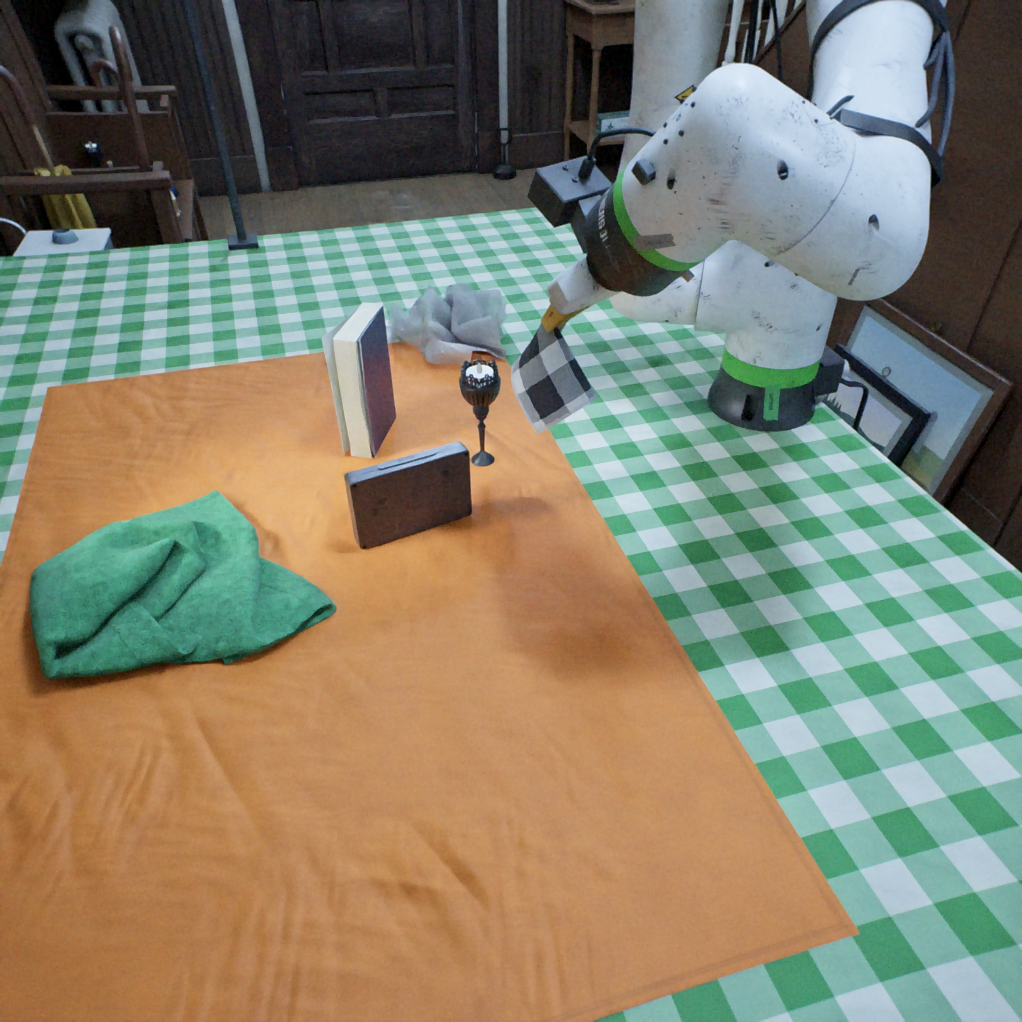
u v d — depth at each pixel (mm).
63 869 693
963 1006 616
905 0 728
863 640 883
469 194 4137
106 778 757
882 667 854
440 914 659
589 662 858
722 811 727
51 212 2231
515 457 1148
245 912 662
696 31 929
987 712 811
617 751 775
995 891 678
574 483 1101
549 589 943
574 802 734
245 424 1215
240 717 807
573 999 612
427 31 3966
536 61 4146
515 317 1490
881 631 893
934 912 664
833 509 1056
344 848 702
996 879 685
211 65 3794
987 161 1810
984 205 1831
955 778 755
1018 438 1836
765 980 623
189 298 1549
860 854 699
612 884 677
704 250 689
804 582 952
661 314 1143
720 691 830
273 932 650
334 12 3822
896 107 675
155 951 641
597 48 3789
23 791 749
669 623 902
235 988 620
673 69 954
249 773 759
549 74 4200
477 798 737
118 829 718
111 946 646
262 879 682
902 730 795
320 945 642
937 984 625
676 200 645
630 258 714
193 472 1122
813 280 694
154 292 1569
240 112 3930
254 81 3864
